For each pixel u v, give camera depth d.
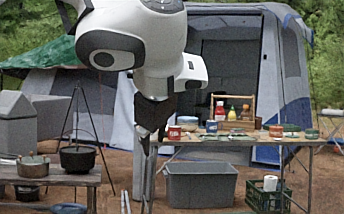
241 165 5.017
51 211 2.693
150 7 0.625
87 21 0.655
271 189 3.536
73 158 2.568
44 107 4.553
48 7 12.268
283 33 5.779
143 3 0.629
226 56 7.841
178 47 0.678
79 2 0.721
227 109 7.347
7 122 3.827
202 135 2.781
